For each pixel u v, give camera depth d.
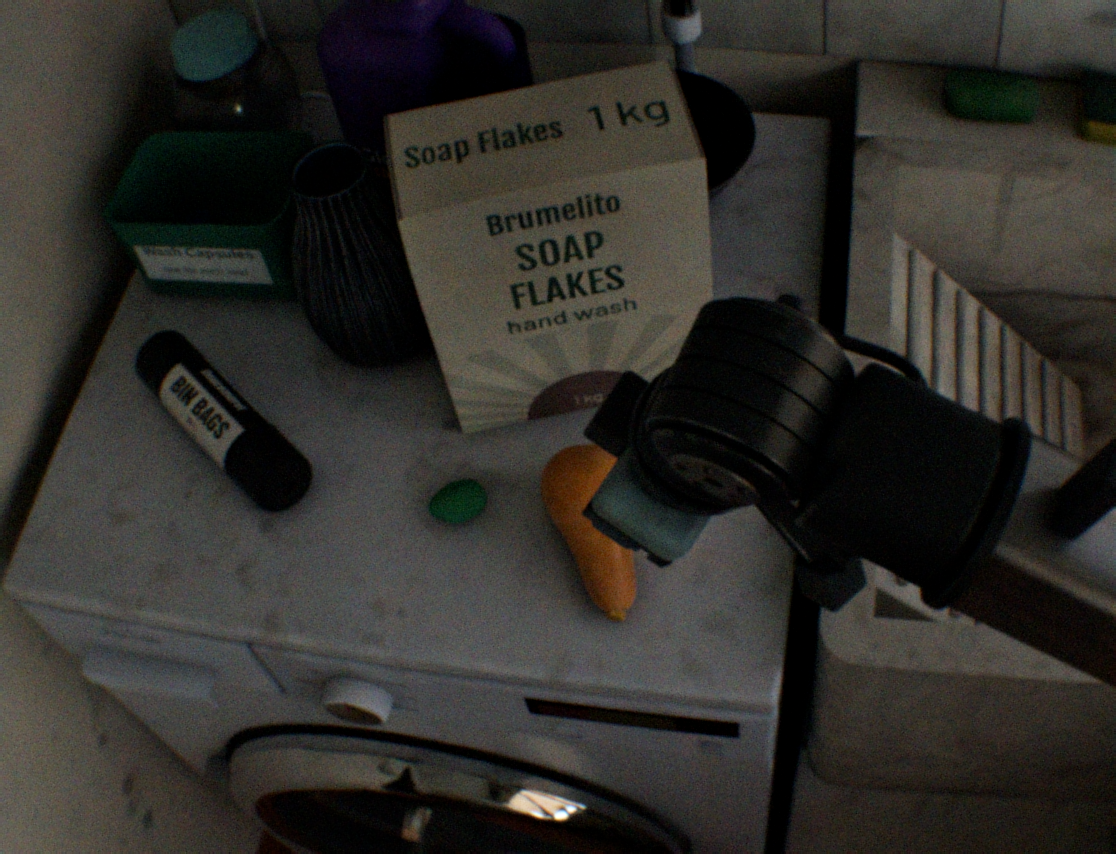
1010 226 1.049
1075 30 1.004
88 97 1.070
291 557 0.920
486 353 0.887
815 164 1.073
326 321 0.954
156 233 1.002
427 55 0.913
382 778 1.015
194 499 0.959
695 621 0.853
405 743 1.073
